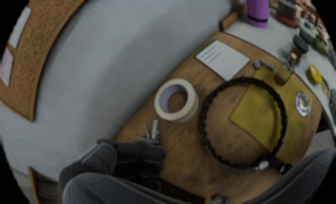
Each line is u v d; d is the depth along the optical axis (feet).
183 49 1.081
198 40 1.102
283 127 0.431
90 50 0.580
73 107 0.730
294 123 0.415
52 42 0.306
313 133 0.242
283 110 0.442
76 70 0.590
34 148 0.453
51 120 0.596
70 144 0.897
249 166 0.459
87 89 0.743
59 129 0.706
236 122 0.690
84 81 0.687
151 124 1.041
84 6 0.336
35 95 0.358
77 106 0.755
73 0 0.233
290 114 0.459
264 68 0.683
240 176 0.526
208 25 1.016
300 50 0.341
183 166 0.754
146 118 1.097
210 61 0.951
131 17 0.598
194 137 0.807
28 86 0.274
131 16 0.592
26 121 0.327
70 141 0.878
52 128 0.633
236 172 0.554
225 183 0.556
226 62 0.867
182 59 1.170
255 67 0.735
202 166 0.691
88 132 1.002
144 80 1.066
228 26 1.079
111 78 0.836
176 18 0.787
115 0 0.438
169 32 0.858
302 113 0.374
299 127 0.373
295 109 0.436
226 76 0.826
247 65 0.780
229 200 0.453
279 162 0.398
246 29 0.958
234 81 0.712
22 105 0.247
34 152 0.453
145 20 0.672
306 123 0.329
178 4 0.689
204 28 1.021
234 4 0.926
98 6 0.401
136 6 0.552
